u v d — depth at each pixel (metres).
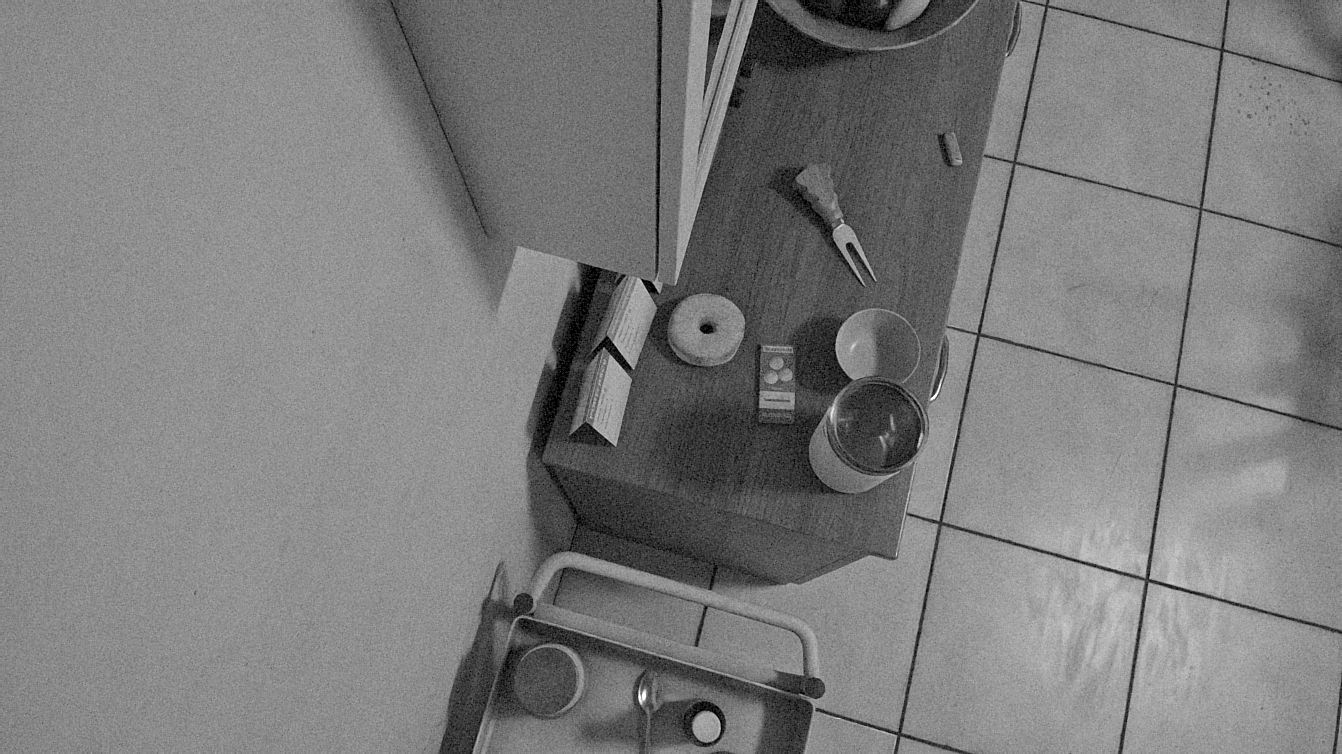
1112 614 1.967
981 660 1.943
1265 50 2.298
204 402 0.428
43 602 0.352
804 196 1.280
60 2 0.285
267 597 0.552
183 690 0.480
